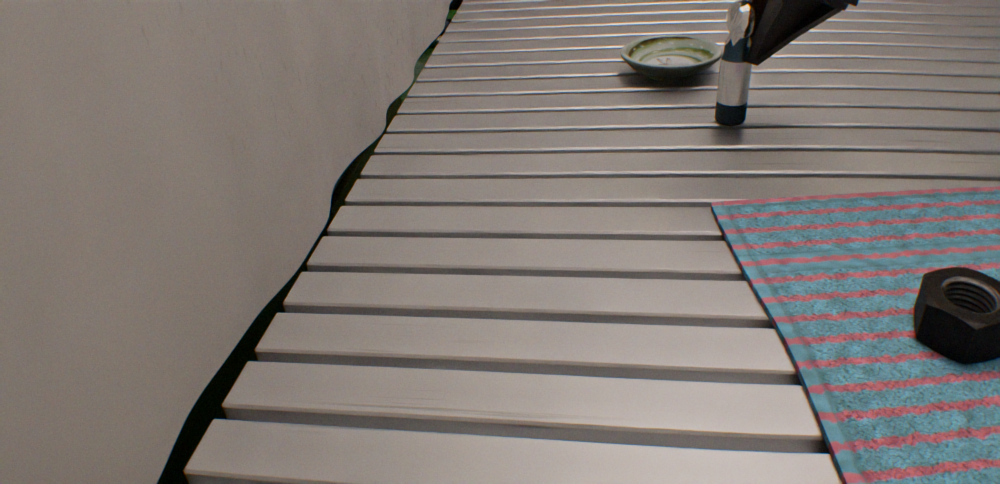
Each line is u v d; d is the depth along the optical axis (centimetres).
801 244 43.5
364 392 36.6
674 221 47.7
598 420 33.7
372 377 37.5
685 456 31.5
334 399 36.4
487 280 43.9
